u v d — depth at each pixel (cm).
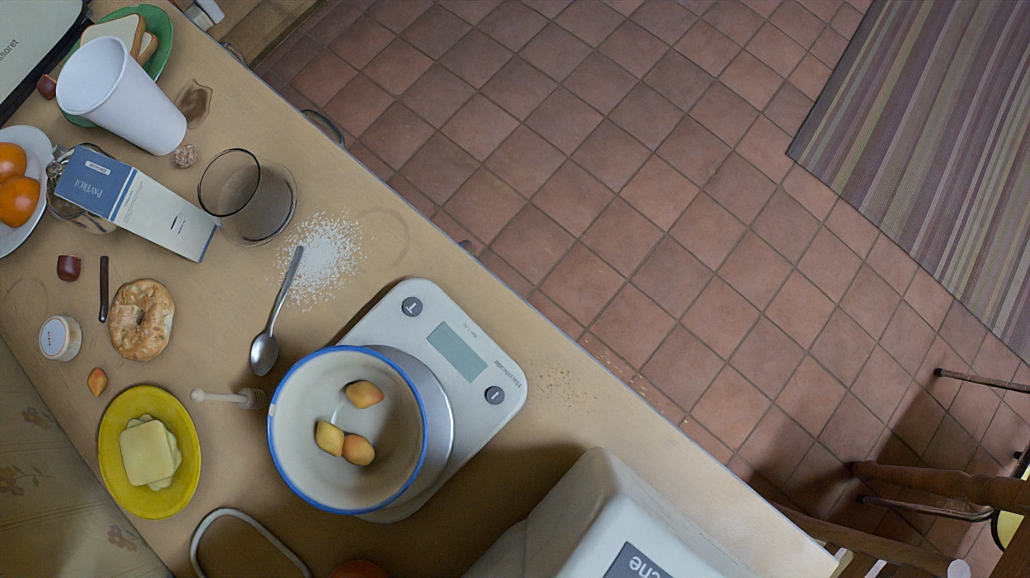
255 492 47.9
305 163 54.4
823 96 147.3
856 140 144.2
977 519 84.9
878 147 143.7
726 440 129.7
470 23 155.8
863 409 129.5
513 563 32.8
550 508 38.5
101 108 42.7
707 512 46.4
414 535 46.8
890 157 142.9
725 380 132.7
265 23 159.5
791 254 138.6
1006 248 136.1
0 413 43.5
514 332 50.3
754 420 130.4
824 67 150.2
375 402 43.0
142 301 49.6
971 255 136.0
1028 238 136.4
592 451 43.8
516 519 46.9
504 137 147.5
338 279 51.8
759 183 142.8
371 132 149.2
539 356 49.8
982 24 153.0
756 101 148.0
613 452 47.9
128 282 52.6
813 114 146.2
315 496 39.0
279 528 47.1
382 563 46.3
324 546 46.7
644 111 148.0
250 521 46.7
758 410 130.8
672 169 144.2
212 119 56.2
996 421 126.4
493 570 34.6
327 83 153.2
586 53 152.3
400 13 157.5
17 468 40.3
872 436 127.9
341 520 47.2
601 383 49.1
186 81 57.5
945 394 128.9
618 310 137.1
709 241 140.0
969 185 140.6
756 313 135.8
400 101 151.2
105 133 56.7
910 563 46.4
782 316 135.4
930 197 140.1
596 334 136.1
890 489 124.6
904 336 132.8
